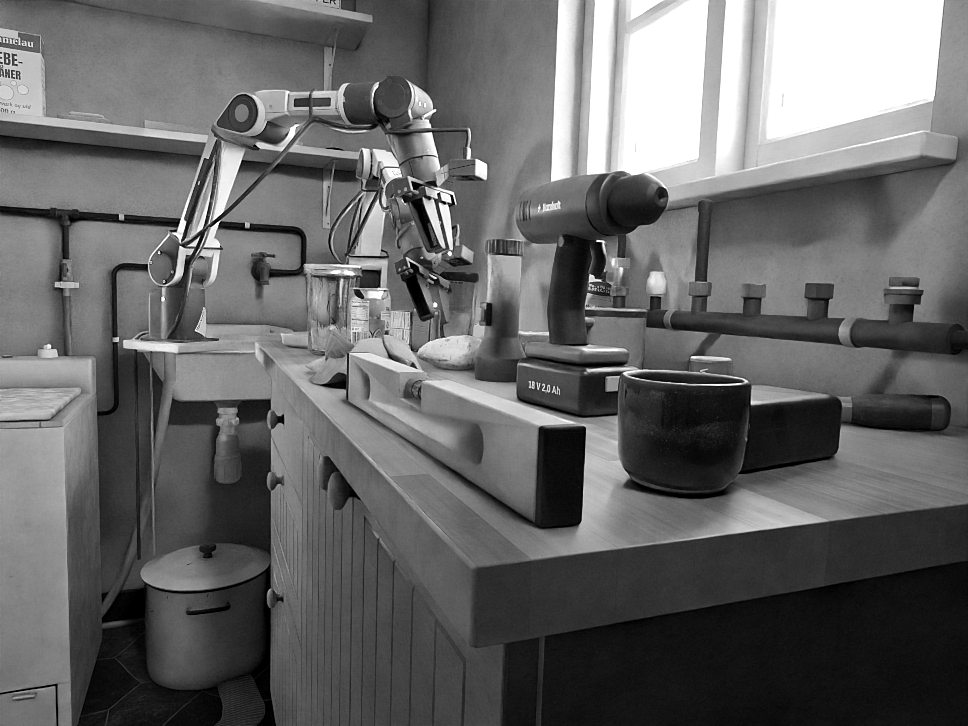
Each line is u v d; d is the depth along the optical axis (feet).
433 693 1.369
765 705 1.255
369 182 4.819
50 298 6.048
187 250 3.661
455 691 1.244
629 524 1.077
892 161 2.142
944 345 1.838
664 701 1.162
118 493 6.422
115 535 6.450
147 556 6.577
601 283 3.543
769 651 1.245
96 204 6.106
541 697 1.070
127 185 6.183
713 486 1.232
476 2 5.805
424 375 1.718
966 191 2.089
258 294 6.710
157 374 5.862
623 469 1.429
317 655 2.792
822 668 1.303
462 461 1.320
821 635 1.293
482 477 1.234
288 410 3.695
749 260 2.922
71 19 5.889
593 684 1.101
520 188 5.026
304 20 6.092
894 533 1.195
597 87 4.494
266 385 6.137
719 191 2.856
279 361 3.349
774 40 3.301
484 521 1.068
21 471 4.381
